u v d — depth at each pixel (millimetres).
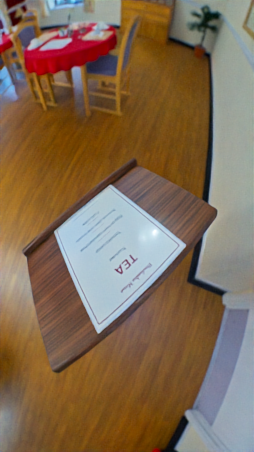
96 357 1078
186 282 1271
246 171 813
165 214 369
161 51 2532
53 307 310
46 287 348
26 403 877
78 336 258
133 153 1626
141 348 1110
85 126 1731
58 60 1077
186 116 1862
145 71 2179
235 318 1039
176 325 1166
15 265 1257
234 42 1164
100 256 352
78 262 361
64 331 270
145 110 1845
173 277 1282
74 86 1979
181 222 340
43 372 1001
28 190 1475
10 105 1922
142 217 382
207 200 1421
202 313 1191
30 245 436
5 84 2168
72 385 988
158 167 1586
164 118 1817
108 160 1590
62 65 1124
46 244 443
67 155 1602
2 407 812
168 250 307
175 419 892
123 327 1159
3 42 1444
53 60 1060
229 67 1331
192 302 1221
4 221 1372
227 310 1189
